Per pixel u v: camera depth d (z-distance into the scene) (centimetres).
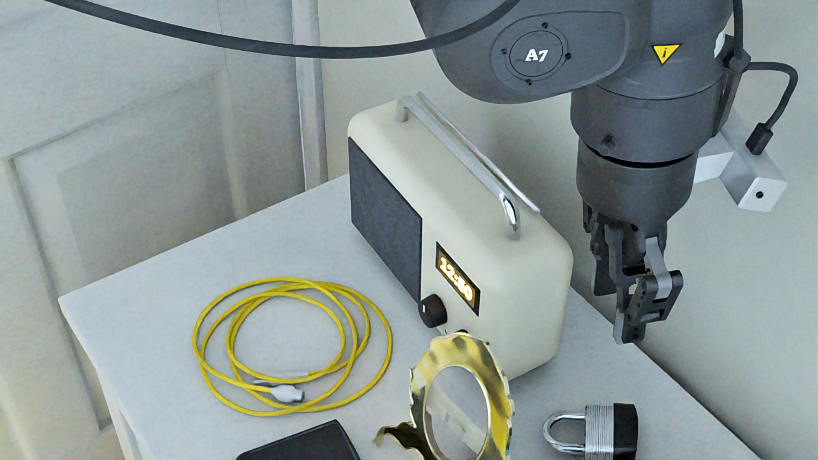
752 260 79.2
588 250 97.6
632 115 57.7
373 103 123.9
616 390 90.1
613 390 90.1
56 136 119.0
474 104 104.5
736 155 64.2
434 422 87.4
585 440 86.2
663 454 85.2
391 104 94.9
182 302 97.2
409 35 110.0
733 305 83.1
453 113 108.7
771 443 86.0
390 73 117.1
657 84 56.2
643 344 96.1
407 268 92.5
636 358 92.8
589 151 62.6
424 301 88.4
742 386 86.2
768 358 82.1
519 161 101.6
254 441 85.8
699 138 59.7
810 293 75.4
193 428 86.7
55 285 132.6
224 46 38.3
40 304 131.2
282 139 144.0
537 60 51.7
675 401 89.3
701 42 55.0
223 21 125.8
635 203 62.8
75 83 116.6
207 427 86.8
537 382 90.7
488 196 85.4
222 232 104.3
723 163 65.0
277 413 87.2
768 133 63.3
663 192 62.4
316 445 83.5
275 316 96.1
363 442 85.8
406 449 82.6
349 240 103.7
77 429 148.9
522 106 97.3
